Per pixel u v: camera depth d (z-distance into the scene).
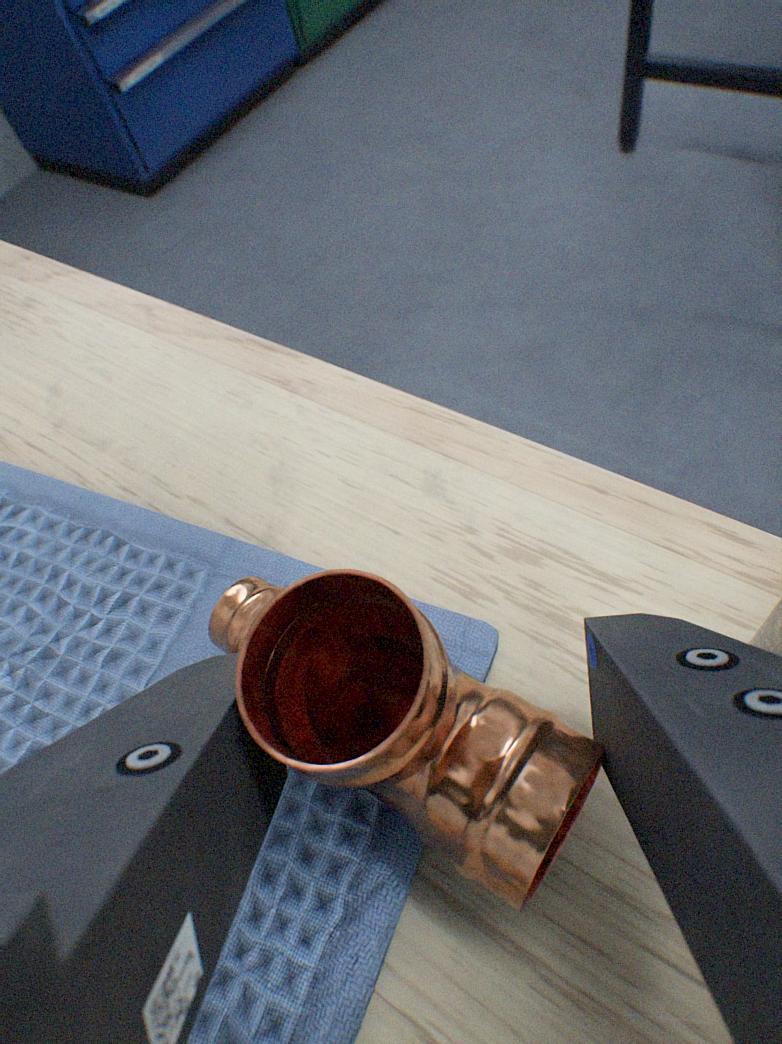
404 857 0.129
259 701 0.105
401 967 0.122
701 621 0.146
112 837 0.069
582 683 0.144
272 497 0.185
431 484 0.178
